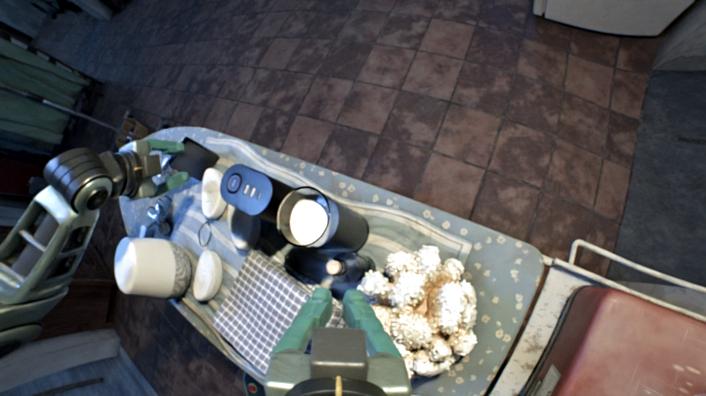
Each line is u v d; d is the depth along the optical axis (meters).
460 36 1.422
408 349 0.325
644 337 0.212
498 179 1.242
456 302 0.320
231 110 1.874
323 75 1.664
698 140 0.940
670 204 0.933
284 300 0.411
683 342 0.202
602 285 0.342
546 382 0.277
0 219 2.643
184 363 1.656
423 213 0.440
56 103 1.347
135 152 0.377
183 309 0.570
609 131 1.080
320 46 1.719
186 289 0.573
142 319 1.889
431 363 0.320
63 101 1.452
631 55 1.083
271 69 1.826
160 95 2.335
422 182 1.354
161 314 1.801
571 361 0.242
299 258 0.493
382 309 0.345
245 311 0.439
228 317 0.439
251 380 1.168
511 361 0.370
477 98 1.335
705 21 0.863
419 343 0.312
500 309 0.378
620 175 1.035
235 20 2.146
